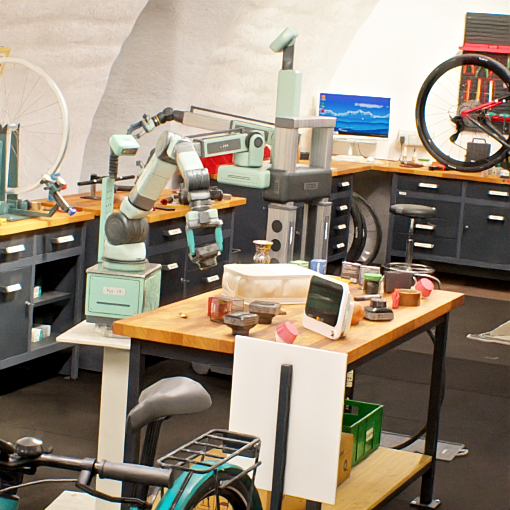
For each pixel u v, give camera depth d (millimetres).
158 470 2595
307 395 3957
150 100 9906
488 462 6626
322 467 3959
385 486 5448
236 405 4053
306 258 7883
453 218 11195
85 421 6817
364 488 5405
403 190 11329
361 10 11733
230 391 7572
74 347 7536
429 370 8363
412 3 11841
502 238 11067
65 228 7297
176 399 3315
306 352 3946
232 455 3571
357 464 5701
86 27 8167
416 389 7907
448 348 9000
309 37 11165
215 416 7068
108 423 5376
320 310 4886
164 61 9840
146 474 2592
